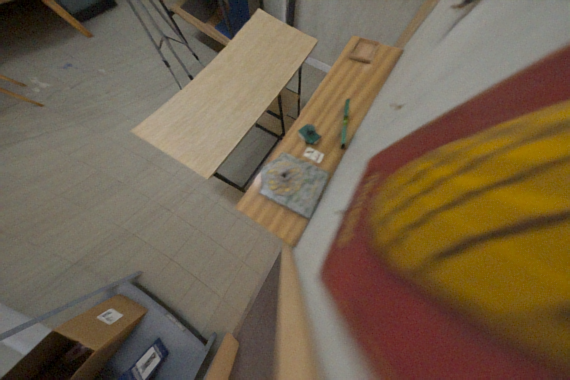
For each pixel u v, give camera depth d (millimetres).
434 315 59
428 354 57
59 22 1889
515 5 183
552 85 76
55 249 1235
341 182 340
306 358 123
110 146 1491
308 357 123
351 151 430
